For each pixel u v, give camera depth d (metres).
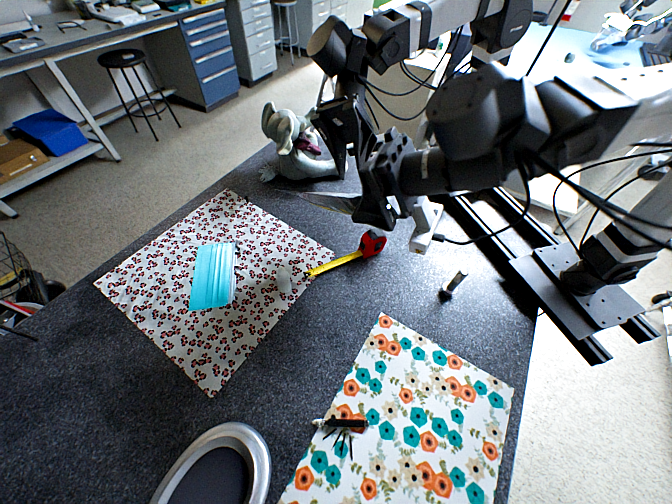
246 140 2.631
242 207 0.755
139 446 0.431
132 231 1.914
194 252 0.659
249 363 0.511
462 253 0.681
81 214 1.996
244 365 0.508
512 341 0.550
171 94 3.044
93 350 0.517
